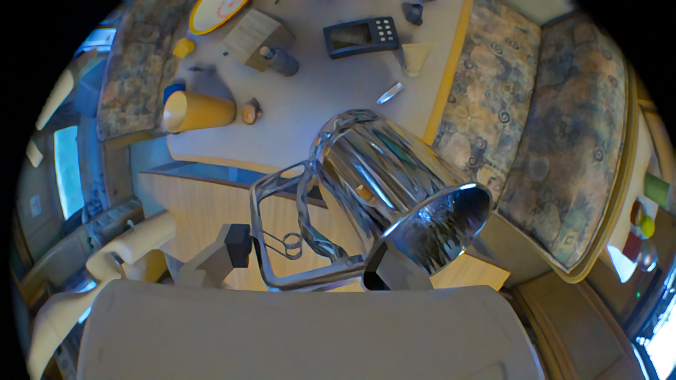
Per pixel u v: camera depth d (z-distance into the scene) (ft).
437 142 1.614
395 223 0.263
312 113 0.958
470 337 0.201
